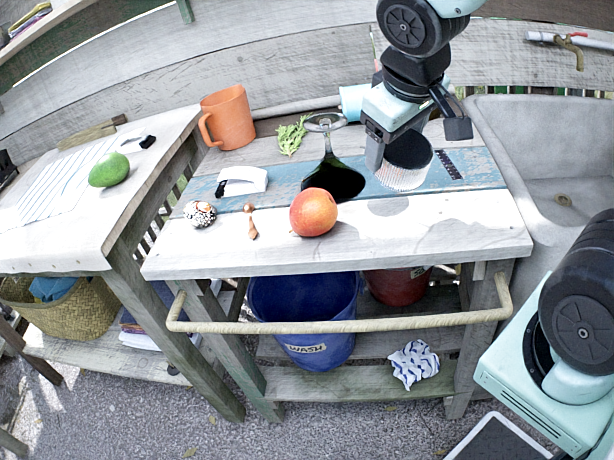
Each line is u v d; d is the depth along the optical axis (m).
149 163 0.776
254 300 0.943
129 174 0.754
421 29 0.277
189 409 1.219
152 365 1.058
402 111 0.378
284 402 1.179
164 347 0.846
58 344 1.199
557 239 0.472
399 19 0.287
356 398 0.926
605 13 0.604
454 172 0.641
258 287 0.981
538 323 0.355
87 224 0.640
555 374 0.272
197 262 0.616
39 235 0.670
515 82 0.845
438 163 0.673
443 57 0.335
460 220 0.549
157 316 0.781
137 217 0.753
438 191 0.616
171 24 0.875
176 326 0.628
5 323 1.142
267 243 0.612
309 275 1.068
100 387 1.350
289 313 1.105
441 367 0.927
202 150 1.048
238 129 0.867
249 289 0.947
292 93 0.990
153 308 0.770
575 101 0.786
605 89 0.762
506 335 0.359
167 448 1.107
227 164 0.849
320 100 0.947
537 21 0.721
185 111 0.977
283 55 0.917
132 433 1.167
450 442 0.934
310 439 1.059
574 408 0.267
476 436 0.789
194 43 0.912
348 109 0.811
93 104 1.065
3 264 0.696
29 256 0.650
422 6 0.259
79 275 0.718
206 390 0.986
